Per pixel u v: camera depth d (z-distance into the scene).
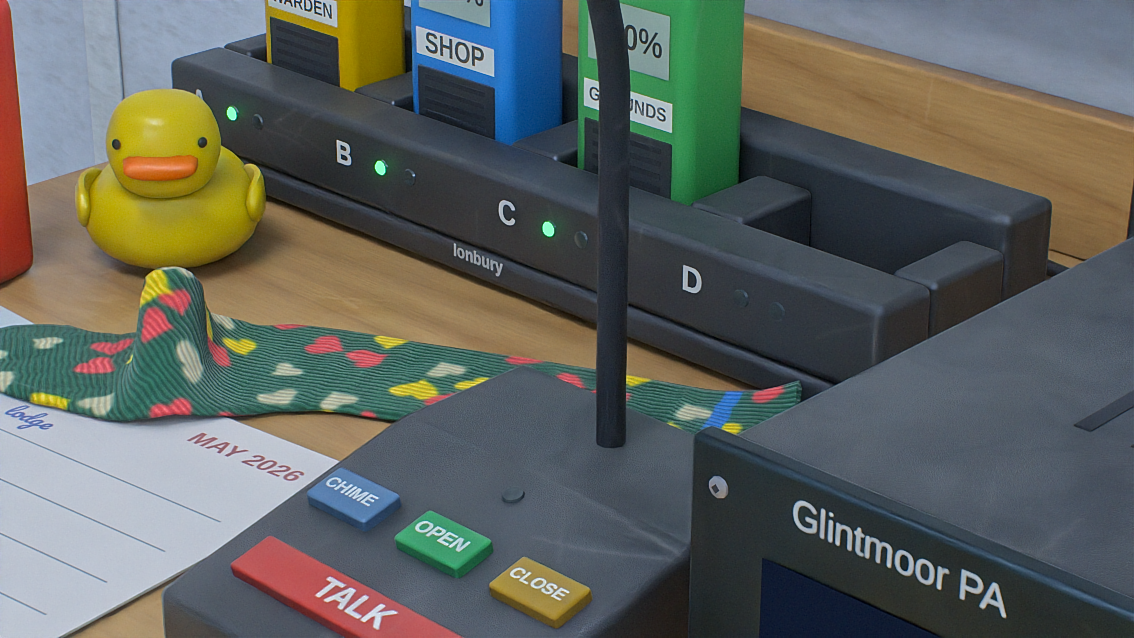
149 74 1.401
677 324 0.870
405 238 0.960
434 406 0.748
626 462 0.715
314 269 0.955
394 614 0.658
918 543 0.566
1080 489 0.586
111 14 1.405
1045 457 0.601
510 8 0.932
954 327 0.673
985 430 0.615
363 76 1.012
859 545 0.579
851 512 0.578
